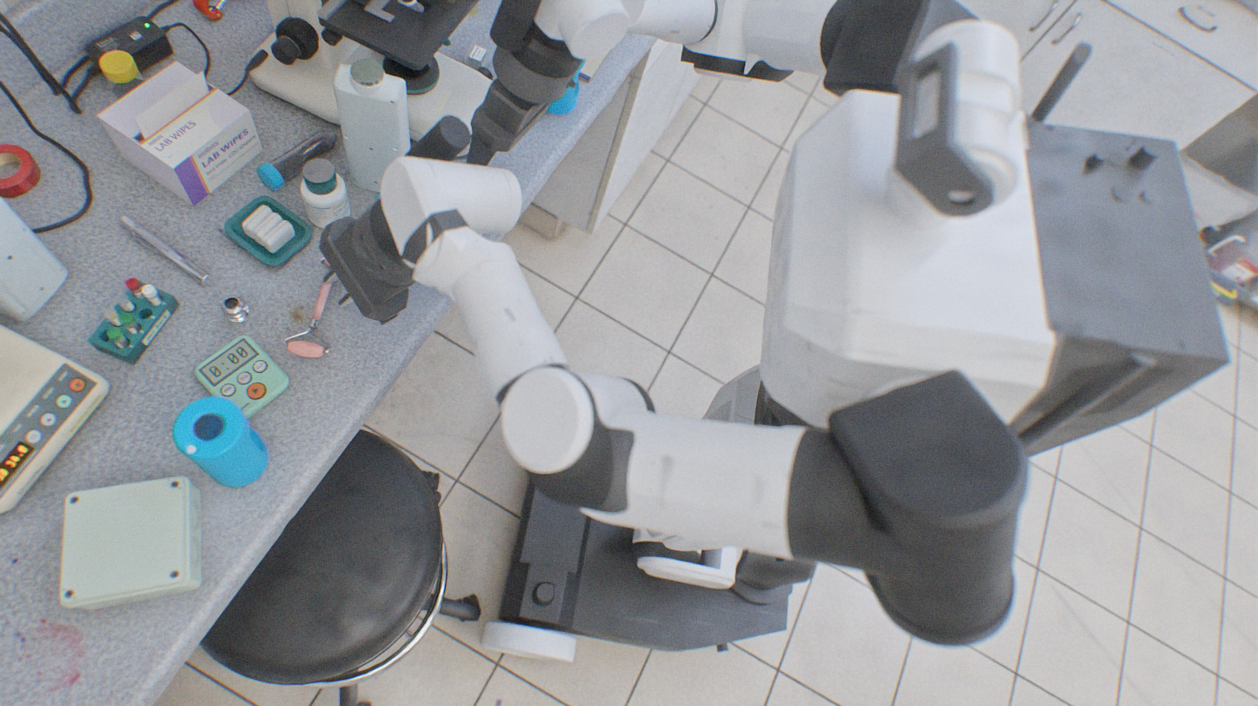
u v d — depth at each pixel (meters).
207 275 0.866
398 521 1.087
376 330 0.900
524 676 1.598
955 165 0.409
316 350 0.855
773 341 0.578
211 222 0.909
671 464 0.508
